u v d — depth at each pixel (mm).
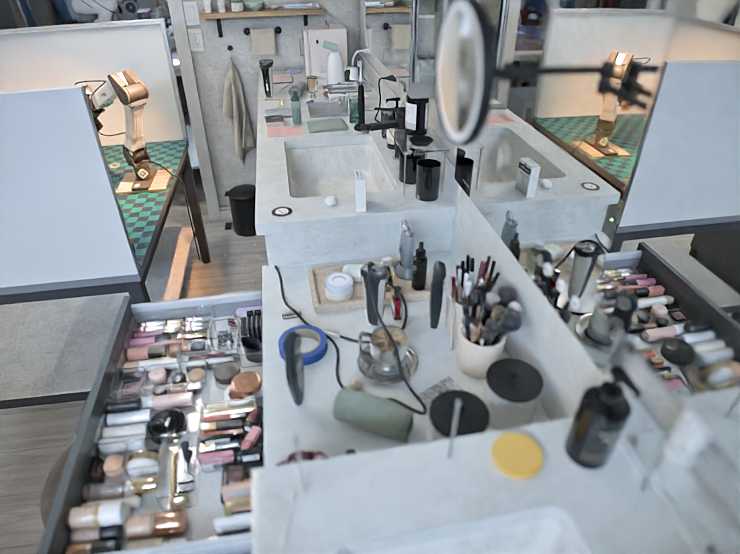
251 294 1435
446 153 1419
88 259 1442
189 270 2768
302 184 1939
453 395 909
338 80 2348
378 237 1445
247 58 2710
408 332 1209
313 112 2128
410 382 1076
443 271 1108
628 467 728
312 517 669
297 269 1430
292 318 1252
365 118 2069
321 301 1292
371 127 1619
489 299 1036
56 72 2182
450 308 1176
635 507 675
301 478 674
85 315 2079
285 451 933
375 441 952
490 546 721
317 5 2603
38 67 2156
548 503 683
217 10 2546
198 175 3832
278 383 1074
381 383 1059
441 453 752
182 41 2589
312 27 2537
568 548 684
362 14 2596
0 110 1173
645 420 695
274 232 1357
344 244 1438
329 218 1363
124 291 1543
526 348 1062
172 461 1042
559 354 924
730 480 565
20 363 1842
